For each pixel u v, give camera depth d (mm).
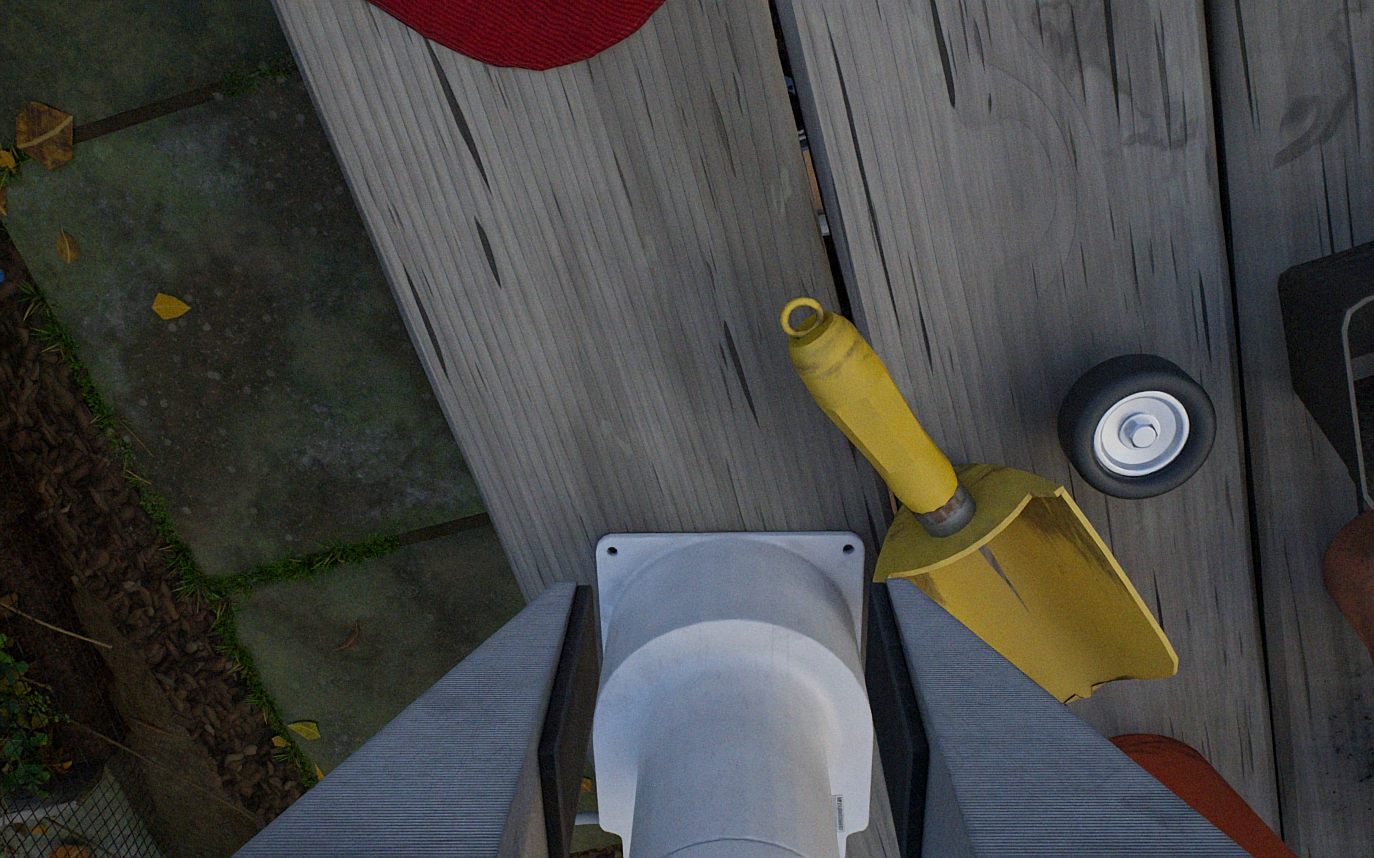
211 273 1302
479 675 114
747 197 440
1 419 1391
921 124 426
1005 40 412
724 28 413
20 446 1380
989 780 95
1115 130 426
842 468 489
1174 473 438
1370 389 459
